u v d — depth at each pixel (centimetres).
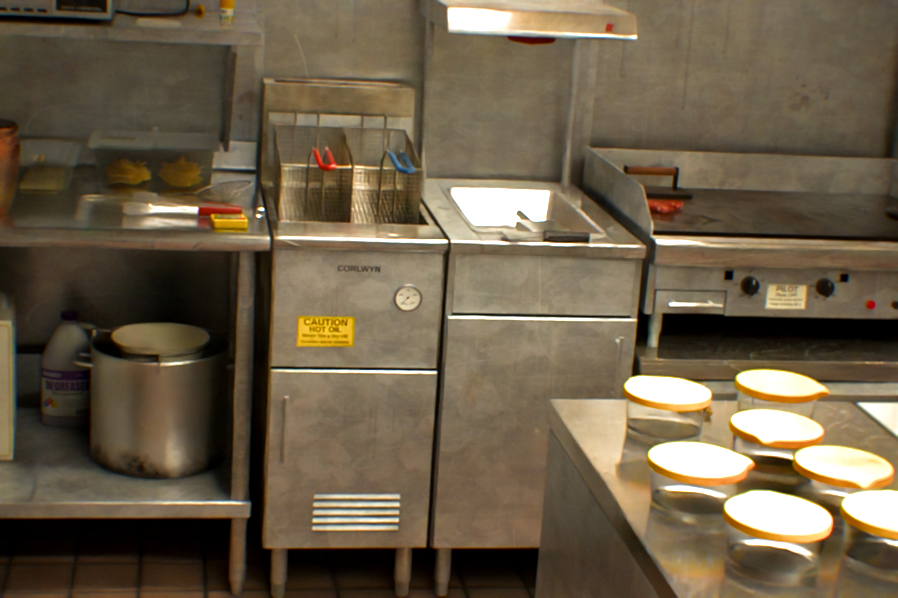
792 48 445.5
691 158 437.3
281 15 420.8
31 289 429.8
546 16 378.5
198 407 388.0
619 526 218.8
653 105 443.6
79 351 397.8
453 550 420.3
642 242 381.5
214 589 389.2
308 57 424.9
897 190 444.1
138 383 381.8
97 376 388.2
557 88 437.9
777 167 441.9
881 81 452.3
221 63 421.7
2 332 385.5
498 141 439.3
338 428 370.7
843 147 455.8
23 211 363.8
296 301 362.6
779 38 444.1
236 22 395.5
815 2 443.0
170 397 383.4
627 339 376.0
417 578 402.3
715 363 378.5
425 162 427.4
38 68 414.5
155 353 384.9
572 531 244.3
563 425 251.2
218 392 393.0
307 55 424.7
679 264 373.2
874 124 455.4
